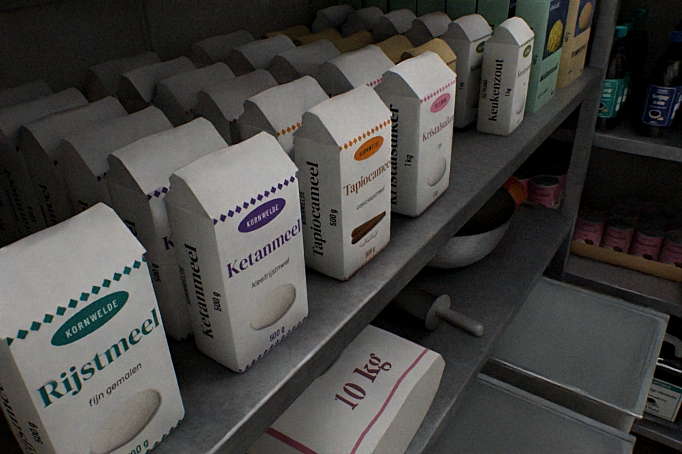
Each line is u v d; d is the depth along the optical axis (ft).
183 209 1.247
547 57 3.017
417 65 1.965
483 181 2.378
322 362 1.557
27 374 0.925
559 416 3.192
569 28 3.318
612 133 4.300
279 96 1.708
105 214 1.065
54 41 2.379
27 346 0.910
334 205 1.632
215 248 1.236
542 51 2.925
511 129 2.797
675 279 4.772
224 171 1.261
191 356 1.505
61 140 1.550
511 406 3.418
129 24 2.650
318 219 1.690
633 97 5.047
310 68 2.175
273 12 3.429
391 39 2.623
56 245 0.984
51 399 0.973
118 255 1.045
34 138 1.512
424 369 2.586
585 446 2.992
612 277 4.872
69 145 1.417
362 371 2.543
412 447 2.653
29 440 1.038
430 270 3.922
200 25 2.994
